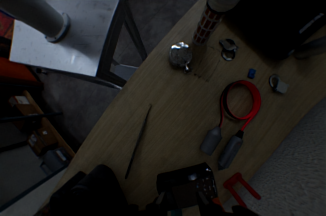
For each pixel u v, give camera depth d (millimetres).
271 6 119
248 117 132
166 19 981
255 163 141
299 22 115
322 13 113
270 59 136
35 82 1063
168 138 155
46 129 889
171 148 155
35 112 914
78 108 1098
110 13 205
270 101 138
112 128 165
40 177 795
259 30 122
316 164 109
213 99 148
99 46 208
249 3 122
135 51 1018
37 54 231
